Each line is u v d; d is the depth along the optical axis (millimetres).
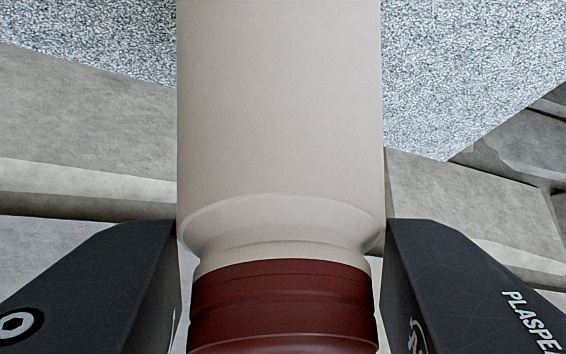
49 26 165
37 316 82
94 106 424
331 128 104
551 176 750
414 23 171
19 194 381
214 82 109
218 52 112
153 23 165
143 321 87
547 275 640
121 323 81
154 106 452
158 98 459
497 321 84
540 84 204
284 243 94
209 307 93
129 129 429
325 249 95
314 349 87
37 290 88
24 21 162
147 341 90
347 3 123
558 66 195
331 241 98
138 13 161
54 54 175
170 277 107
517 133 761
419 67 191
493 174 673
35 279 91
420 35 176
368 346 94
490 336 81
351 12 123
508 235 620
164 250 101
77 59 178
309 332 86
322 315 88
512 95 209
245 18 114
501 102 213
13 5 157
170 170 429
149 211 423
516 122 771
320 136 102
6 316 81
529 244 631
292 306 88
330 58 112
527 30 177
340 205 99
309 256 93
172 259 108
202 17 120
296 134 100
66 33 167
